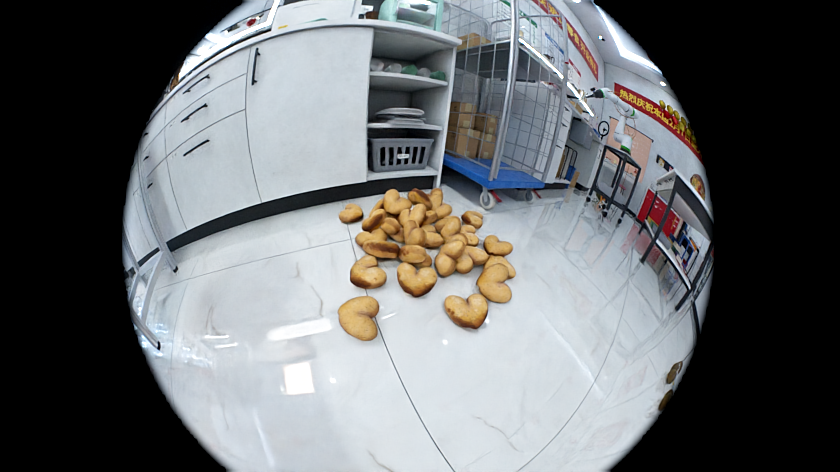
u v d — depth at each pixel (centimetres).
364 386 27.3
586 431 11.8
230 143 37.7
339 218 67.2
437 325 40.0
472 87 109.7
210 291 32.5
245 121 36.9
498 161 70.5
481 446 17.7
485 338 37.5
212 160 35.5
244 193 52.6
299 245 56.6
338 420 20.6
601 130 221.6
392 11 36.2
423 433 20.7
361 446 17.1
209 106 20.9
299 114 48.0
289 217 70.0
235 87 24.7
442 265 48.9
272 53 24.7
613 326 34.9
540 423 19.1
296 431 15.8
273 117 43.1
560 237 77.4
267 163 52.3
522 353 33.9
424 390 27.9
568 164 146.6
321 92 46.6
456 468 14.1
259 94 33.7
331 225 67.5
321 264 51.2
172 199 25.4
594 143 149.2
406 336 37.2
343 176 72.3
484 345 36.1
